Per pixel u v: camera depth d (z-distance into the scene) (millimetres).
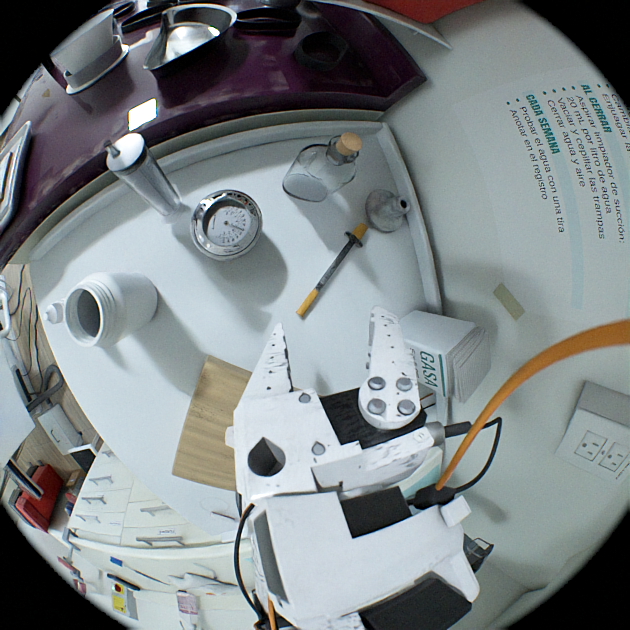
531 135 79
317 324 220
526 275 147
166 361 174
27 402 425
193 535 290
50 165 57
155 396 172
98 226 130
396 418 64
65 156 64
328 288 219
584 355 96
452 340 173
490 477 239
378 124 189
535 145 81
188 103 102
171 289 168
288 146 182
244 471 55
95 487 372
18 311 444
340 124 176
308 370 224
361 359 245
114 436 154
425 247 233
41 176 54
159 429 176
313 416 71
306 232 203
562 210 88
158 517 326
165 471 180
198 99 104
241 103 122
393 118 198
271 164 181
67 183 78
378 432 68
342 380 240
